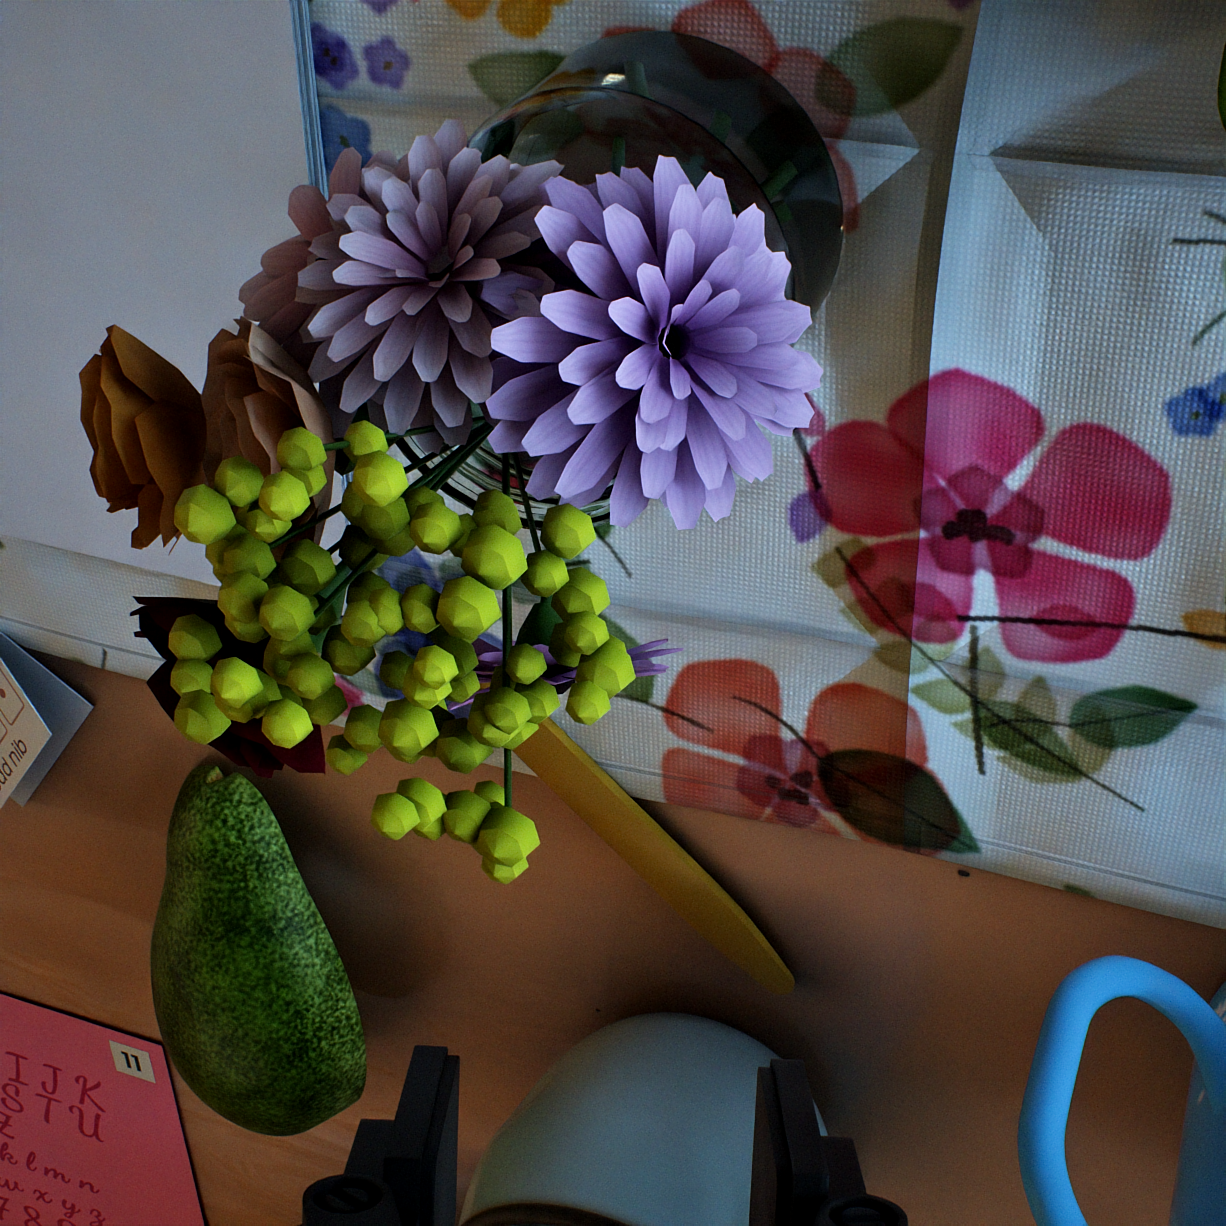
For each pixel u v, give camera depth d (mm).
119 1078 627
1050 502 368
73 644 505
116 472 282
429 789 239
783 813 442
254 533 240
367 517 249
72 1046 626
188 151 390
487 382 248
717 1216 429
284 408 264
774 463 387
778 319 253
